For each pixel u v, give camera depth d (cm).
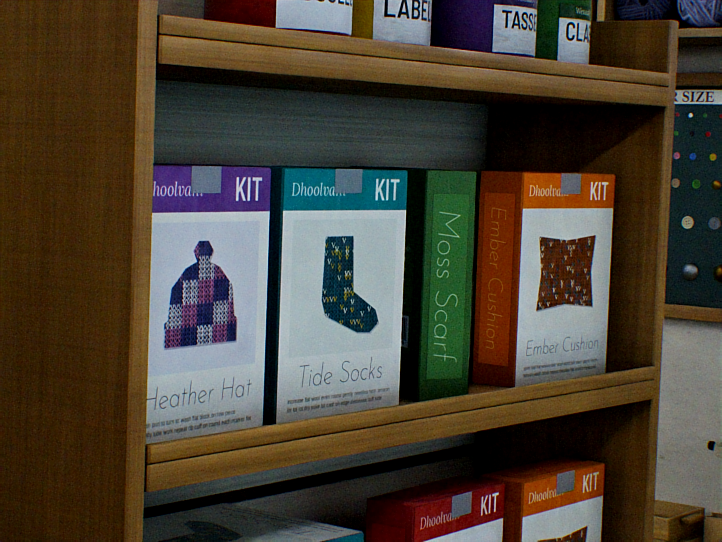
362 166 147.7
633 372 154.6
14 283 111.9
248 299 119.5
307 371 125.8
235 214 117.7
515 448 167.1
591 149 160.9
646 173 157.5
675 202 370.0
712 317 364.3
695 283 367.8
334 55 118.6
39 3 109.5
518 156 165.8
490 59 133.3
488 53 133.1
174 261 112.9
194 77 124.8
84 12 107.1
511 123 166.1
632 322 158.9
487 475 151.0
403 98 156.9
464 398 134.0
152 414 112.2
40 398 110.8
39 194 110.2
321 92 147.8
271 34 113.3
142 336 106.4
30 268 110.9
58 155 109.0
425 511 138.0
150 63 105.2
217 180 115.9
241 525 129.7
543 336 150.8
